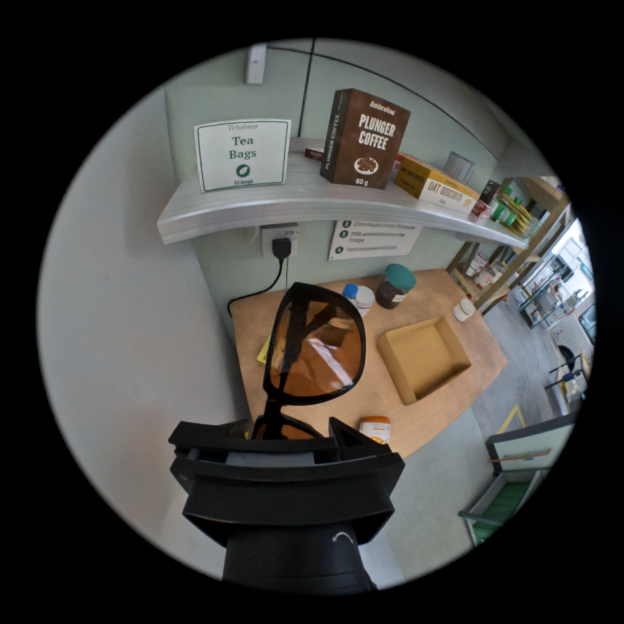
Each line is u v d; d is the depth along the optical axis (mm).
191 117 154
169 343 173
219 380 354
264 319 529
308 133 251
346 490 55
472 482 913
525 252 443
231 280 493
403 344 547
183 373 191
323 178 172
